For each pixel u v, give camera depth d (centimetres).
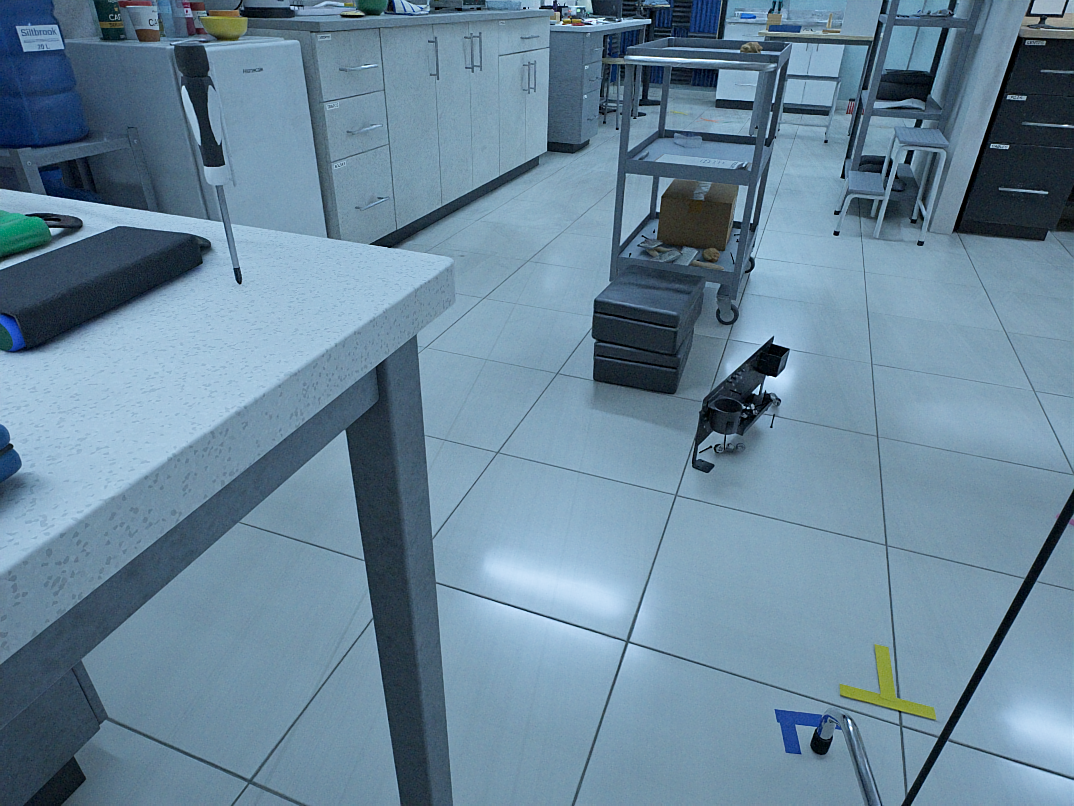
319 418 38.4
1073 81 301.3
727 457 175.0
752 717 112.3
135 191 218.4
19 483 25.1
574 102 475.4
